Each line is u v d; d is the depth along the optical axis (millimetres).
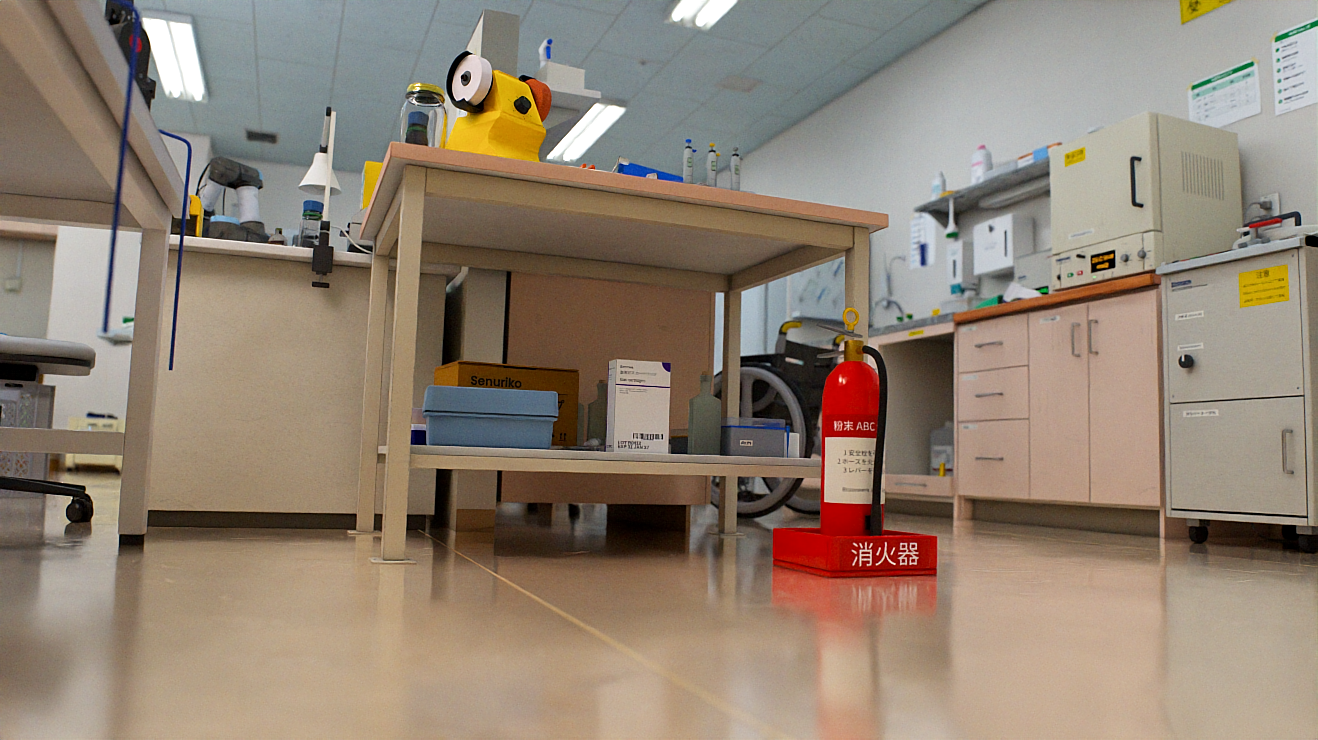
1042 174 4096
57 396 6458
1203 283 2745
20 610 1065
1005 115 4499
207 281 2372
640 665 923
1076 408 3287
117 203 1119
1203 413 2718
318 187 2722
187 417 2329
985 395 3684
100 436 1841
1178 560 2184
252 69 5737
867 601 1412
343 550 1911
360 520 2323
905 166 5237
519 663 913
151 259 1900
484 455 1842
